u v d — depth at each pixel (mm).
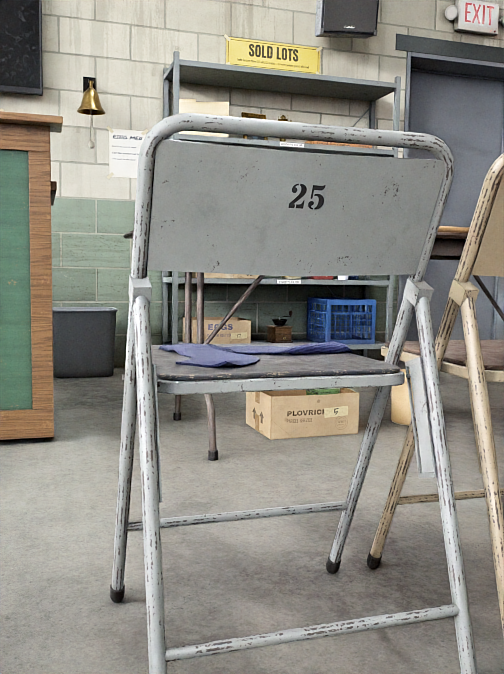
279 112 4303
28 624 1156
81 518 1650
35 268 2287
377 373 1018
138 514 1683
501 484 1972
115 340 4136
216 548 1485
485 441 1012
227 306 4327
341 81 4025
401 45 4500
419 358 1021
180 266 923
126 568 1379
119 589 1220
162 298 4182
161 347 1217
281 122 866
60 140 3930
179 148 841
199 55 4119
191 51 4102
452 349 1294
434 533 1591
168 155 843
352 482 1256
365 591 1296
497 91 5047
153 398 884
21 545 1484
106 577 1337
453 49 4617
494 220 1026
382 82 4103
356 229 962
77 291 4042
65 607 1216
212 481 1956
